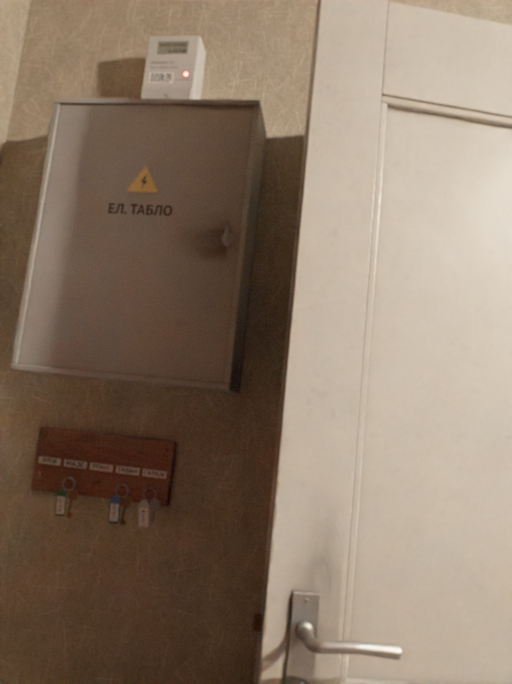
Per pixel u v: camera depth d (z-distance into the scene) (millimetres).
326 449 755
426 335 811
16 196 1200
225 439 1049
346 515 747
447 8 1122
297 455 749
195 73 1120
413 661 747
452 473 789
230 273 979
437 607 761
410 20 862
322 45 836
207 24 1199
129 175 1039
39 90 1235
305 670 709
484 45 874
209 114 1035
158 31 1214
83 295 1014
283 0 1181
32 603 1053
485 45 874
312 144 812
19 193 1200
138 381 967
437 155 853
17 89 1244
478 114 860
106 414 1091
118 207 1031
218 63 1179
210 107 1037
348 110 827
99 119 1068
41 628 1043
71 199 1049
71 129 1074
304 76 1145
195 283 985
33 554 1068
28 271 1032
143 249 1011
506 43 880
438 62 859
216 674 984
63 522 1069
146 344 981
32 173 1204
